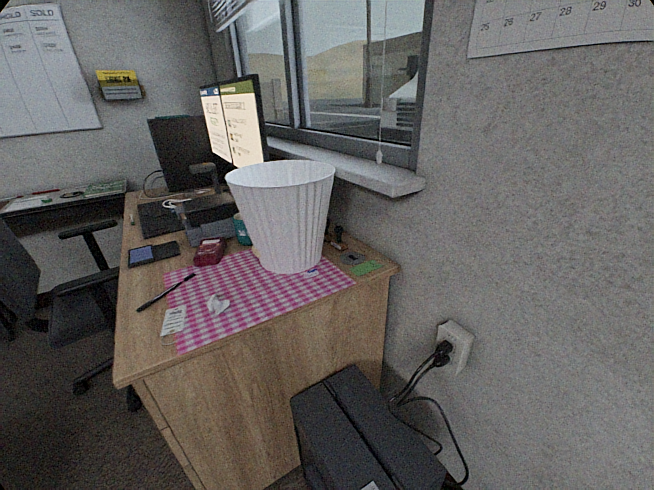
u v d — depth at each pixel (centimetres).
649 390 40.6
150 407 58.1
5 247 98.9
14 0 128.5
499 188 51.4
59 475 100.4
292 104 114.3
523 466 64.0
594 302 43.7
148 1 156.4
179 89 180.0
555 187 43.9
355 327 83.8
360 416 71.5
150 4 157.3
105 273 95.9
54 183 166.2
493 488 74.4
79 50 150.0
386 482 58.9
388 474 62.1
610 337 43.1
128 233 107.5
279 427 84.2
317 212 71.4
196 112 189.9
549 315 50.0
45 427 116.1
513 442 64.6
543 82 41.4
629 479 45.6
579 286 44.8
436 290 72.2
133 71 155.6
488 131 50.1
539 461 60.0
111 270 97.5
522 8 40.7
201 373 61.3
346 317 79.7
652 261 36.8
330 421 70.7
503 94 46.4
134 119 174.1
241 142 101.7
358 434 67.8
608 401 45.7
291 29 102.9
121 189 157.9
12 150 151.5
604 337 43.8
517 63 43.4
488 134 50.3
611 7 33.0
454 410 79.1
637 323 39.8
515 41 42.6
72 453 107.2
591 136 38.5
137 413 120.9
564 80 39.3
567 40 37.5
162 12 161.3
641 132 34.4
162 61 170.0
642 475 43.6
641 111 33.8
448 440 85.3
